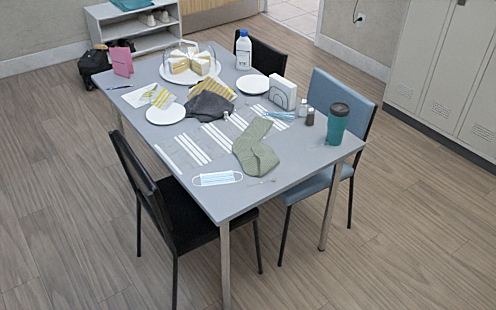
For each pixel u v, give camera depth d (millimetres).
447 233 2332
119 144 1611
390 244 2269
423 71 2829
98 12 3609
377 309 1974
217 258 2186
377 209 2466
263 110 1941
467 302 2007
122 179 2638
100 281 2073
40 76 3621
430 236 2315
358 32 3655
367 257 2202
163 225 1523
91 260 2168
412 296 2029
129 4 3717
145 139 1767
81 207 2451
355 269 2144
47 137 2961
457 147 2853
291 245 2256
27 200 2490
